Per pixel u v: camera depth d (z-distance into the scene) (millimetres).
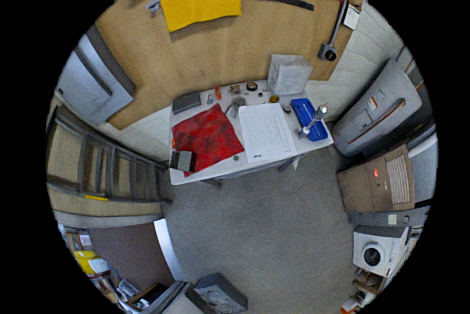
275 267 977
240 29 346
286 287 840
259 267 991
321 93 893
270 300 765
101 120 375
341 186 1186
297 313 544
